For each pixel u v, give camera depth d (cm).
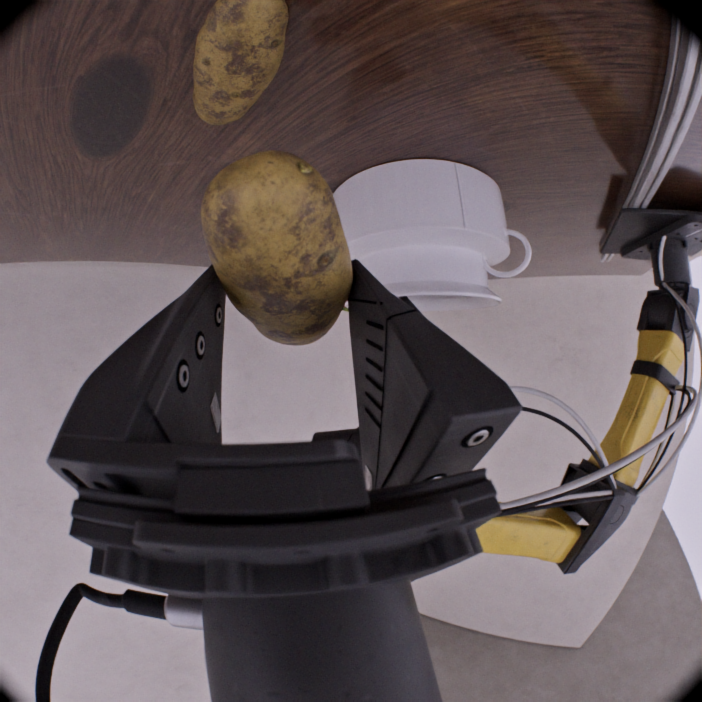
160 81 9.1
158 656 41.4
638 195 15.3
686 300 17.2
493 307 129.4
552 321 112.0
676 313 18.3
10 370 28.4
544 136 14.8
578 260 47.3
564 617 97.9
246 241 6.1
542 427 118.0
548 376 115.3
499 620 126.4
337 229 7.3
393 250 26.5
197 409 7.3
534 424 120.6
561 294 107.7
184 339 6.4
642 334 23.9
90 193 18.2
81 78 5.7
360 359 10.0
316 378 100.6
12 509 24.5
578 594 95.6
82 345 41.8
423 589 163.6
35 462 31.5
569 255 45.1
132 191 21.0
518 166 20.2
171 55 7.4
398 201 22.7
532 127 14.2
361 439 10.6
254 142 18.3
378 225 23.9
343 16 7.0
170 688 38.8
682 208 14.7
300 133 17.9
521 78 9.6
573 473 28.4
